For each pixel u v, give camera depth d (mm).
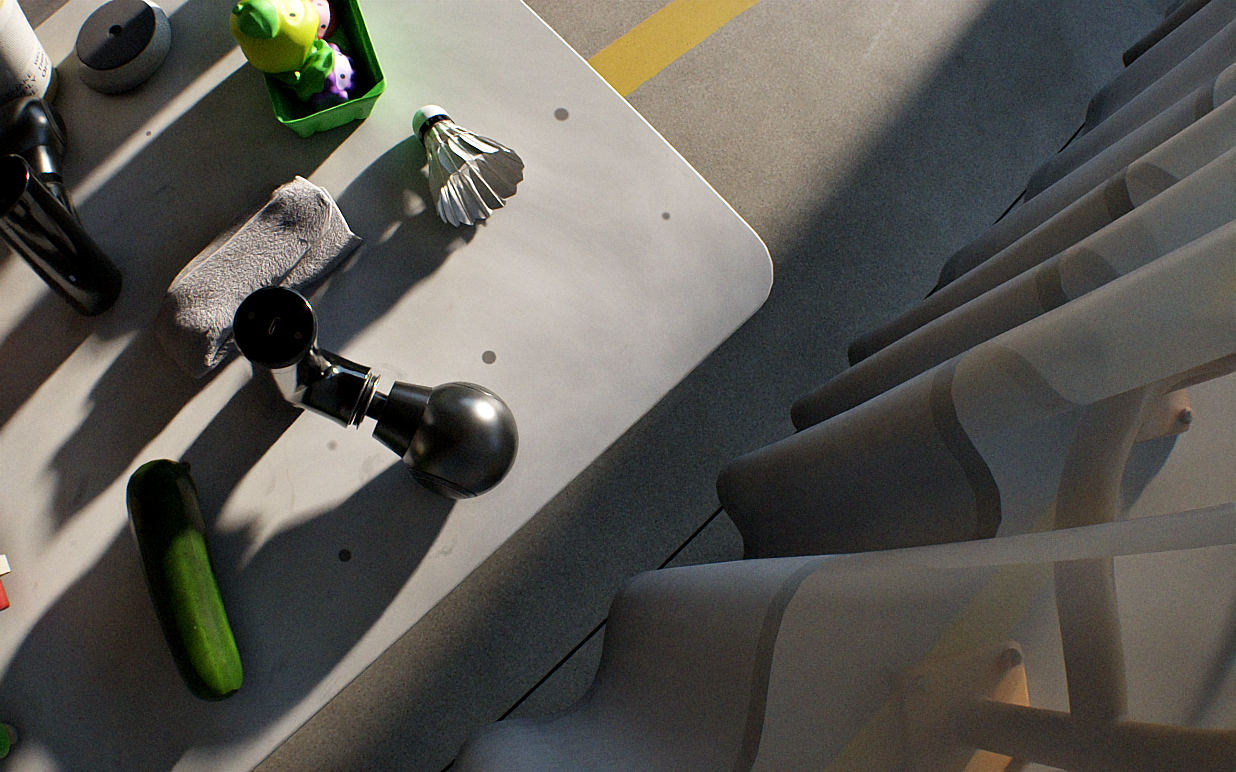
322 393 507
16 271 546
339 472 560
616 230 626
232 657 496
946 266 1417
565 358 601
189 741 507
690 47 1522
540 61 645
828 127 1534
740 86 1521
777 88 1533
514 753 954
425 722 1221
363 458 565
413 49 630
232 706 517
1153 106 1132
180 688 513
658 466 1357
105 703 501
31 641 499
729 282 632
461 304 597
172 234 572
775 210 1480
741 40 1543
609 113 645
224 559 536
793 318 1445
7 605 481
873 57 1587
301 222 545
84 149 573
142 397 547
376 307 586
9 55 486
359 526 556
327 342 576
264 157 594
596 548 1315
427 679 1235
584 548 1313
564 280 612
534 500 578
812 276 1466
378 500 561
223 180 586
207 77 599
